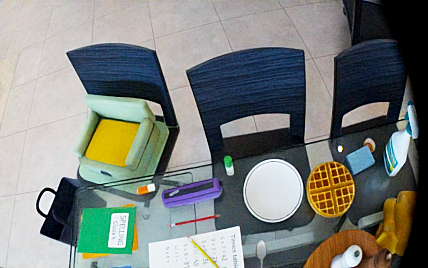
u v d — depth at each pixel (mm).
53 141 2494
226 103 1108
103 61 1391
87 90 1577
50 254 2030
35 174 2433
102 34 2825
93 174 1535
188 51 2204
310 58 1613
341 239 597
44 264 2016
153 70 1231
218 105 1118
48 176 2354
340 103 839
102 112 1490
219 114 1149
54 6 3608
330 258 597
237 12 2116
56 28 3303
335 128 924
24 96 2985
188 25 2324
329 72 1492
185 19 2373
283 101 1007
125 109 1354
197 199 909
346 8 1347
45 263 2016
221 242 843
